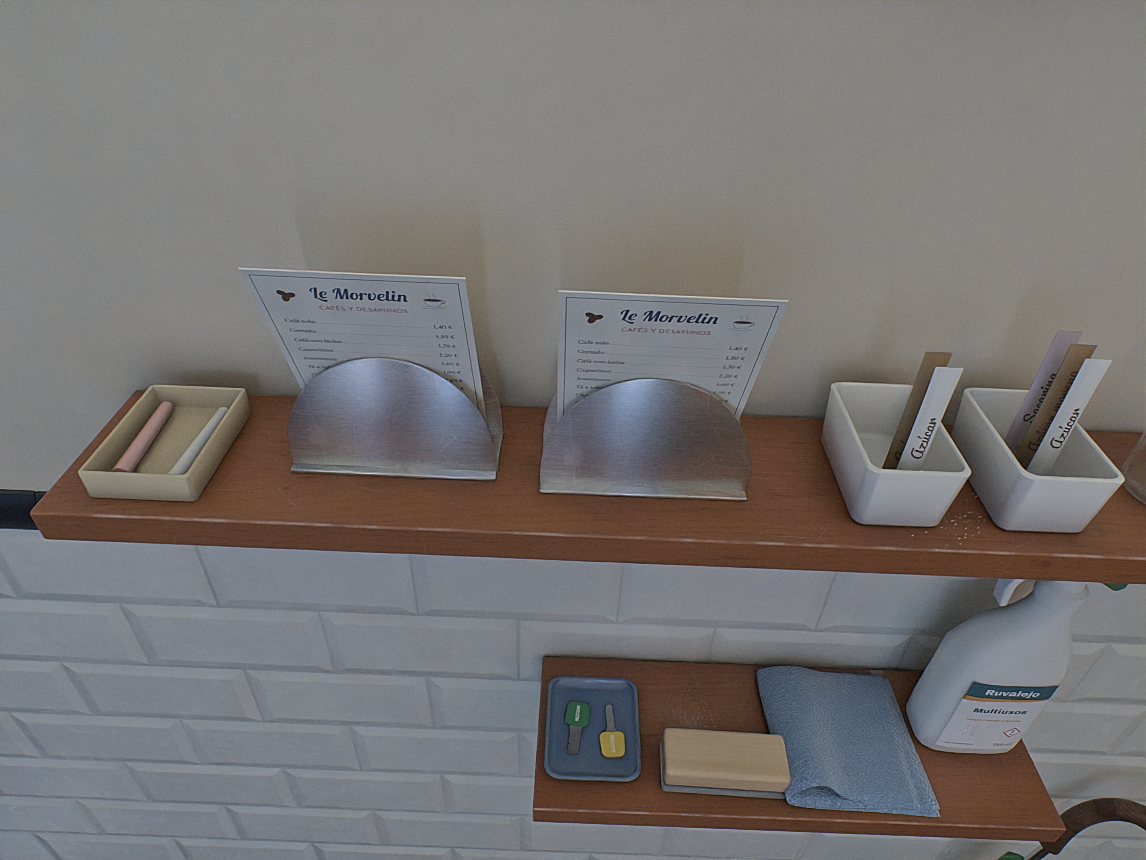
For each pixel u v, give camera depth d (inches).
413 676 31.92
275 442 20.91
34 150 18.47
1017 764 27.47
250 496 19.14
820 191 18.69
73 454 24.51
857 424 21.54
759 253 19.73
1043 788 26.78
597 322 16.00
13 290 20.86
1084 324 20.82
